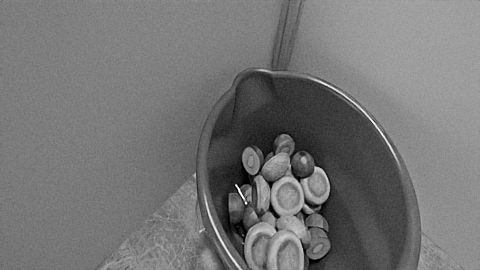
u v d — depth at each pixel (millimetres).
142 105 297
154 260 415
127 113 284
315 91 397
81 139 250
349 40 423
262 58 512
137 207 408
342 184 410
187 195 495
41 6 169
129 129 299
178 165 451
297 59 544
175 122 373
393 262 236
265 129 463
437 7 307
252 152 437
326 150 438
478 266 428
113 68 239
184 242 439
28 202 238
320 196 422
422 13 323
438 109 363
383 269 241
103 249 388
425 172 428
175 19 270
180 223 459
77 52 204
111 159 300
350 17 402
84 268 372
